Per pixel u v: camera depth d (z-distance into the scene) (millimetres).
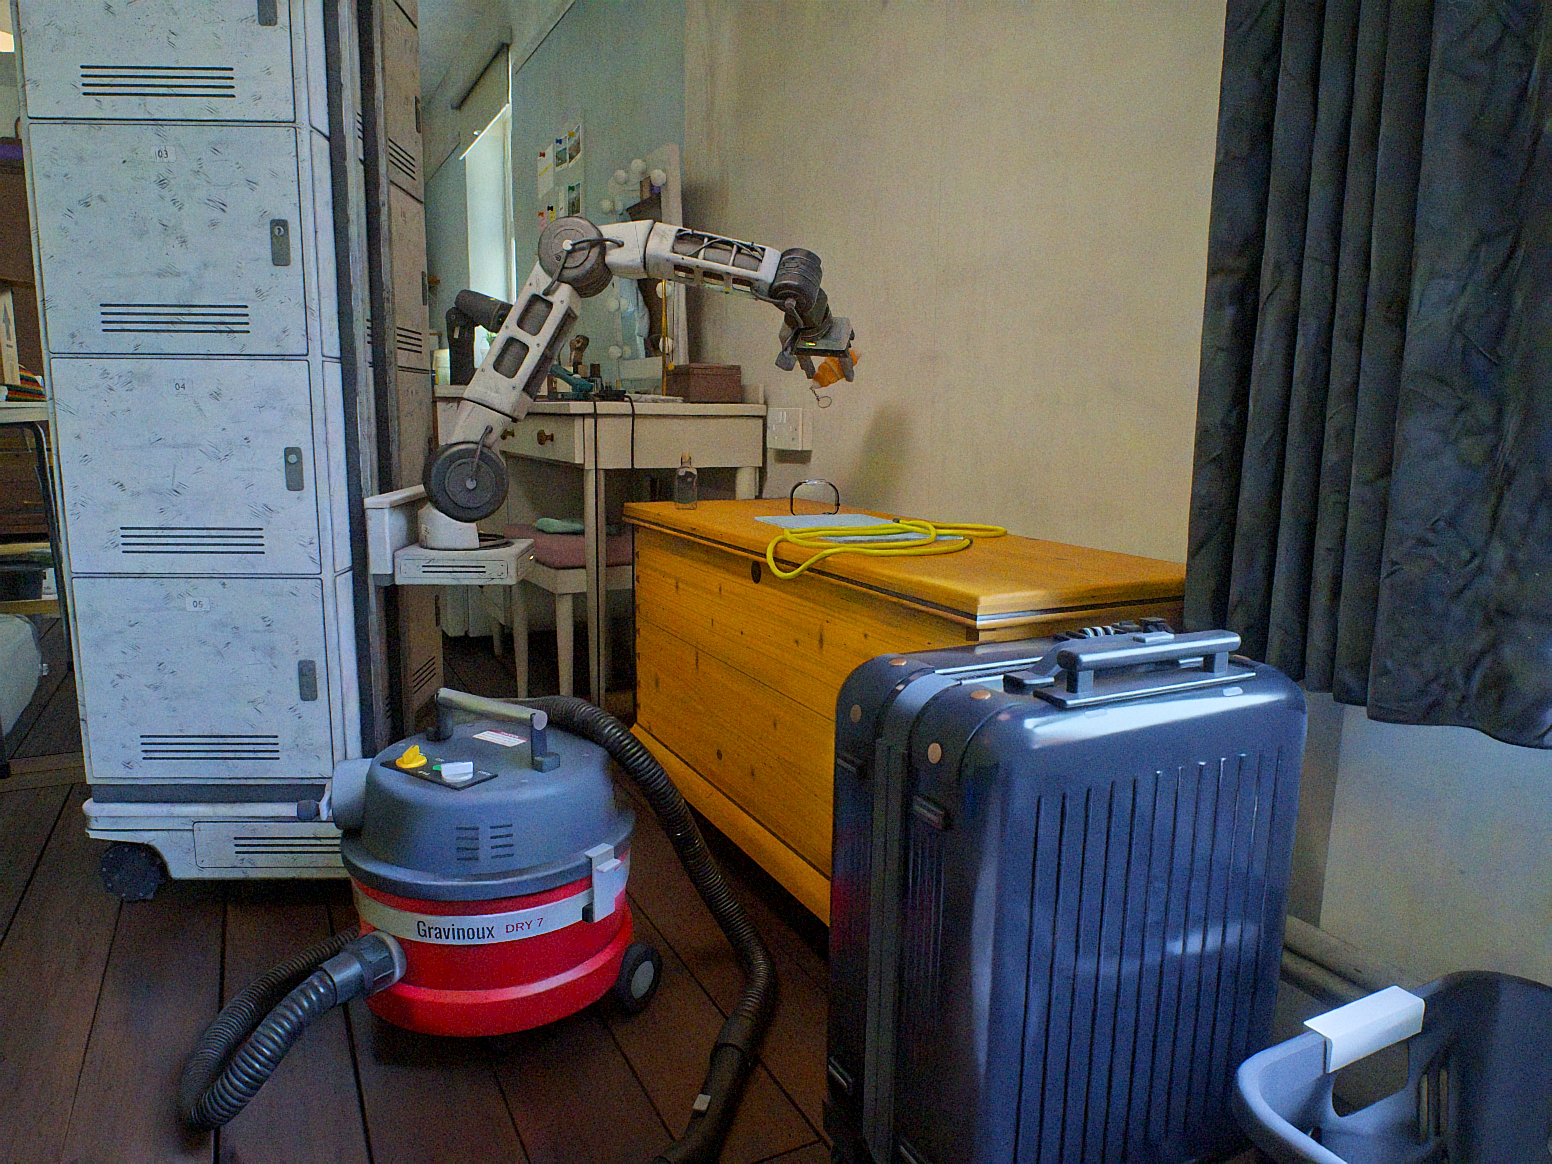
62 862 1642
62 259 1338
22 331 5269
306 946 1402
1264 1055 791
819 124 1994
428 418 1894
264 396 1381
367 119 1527
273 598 1428
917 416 1767
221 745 1460
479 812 1104
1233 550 1107
